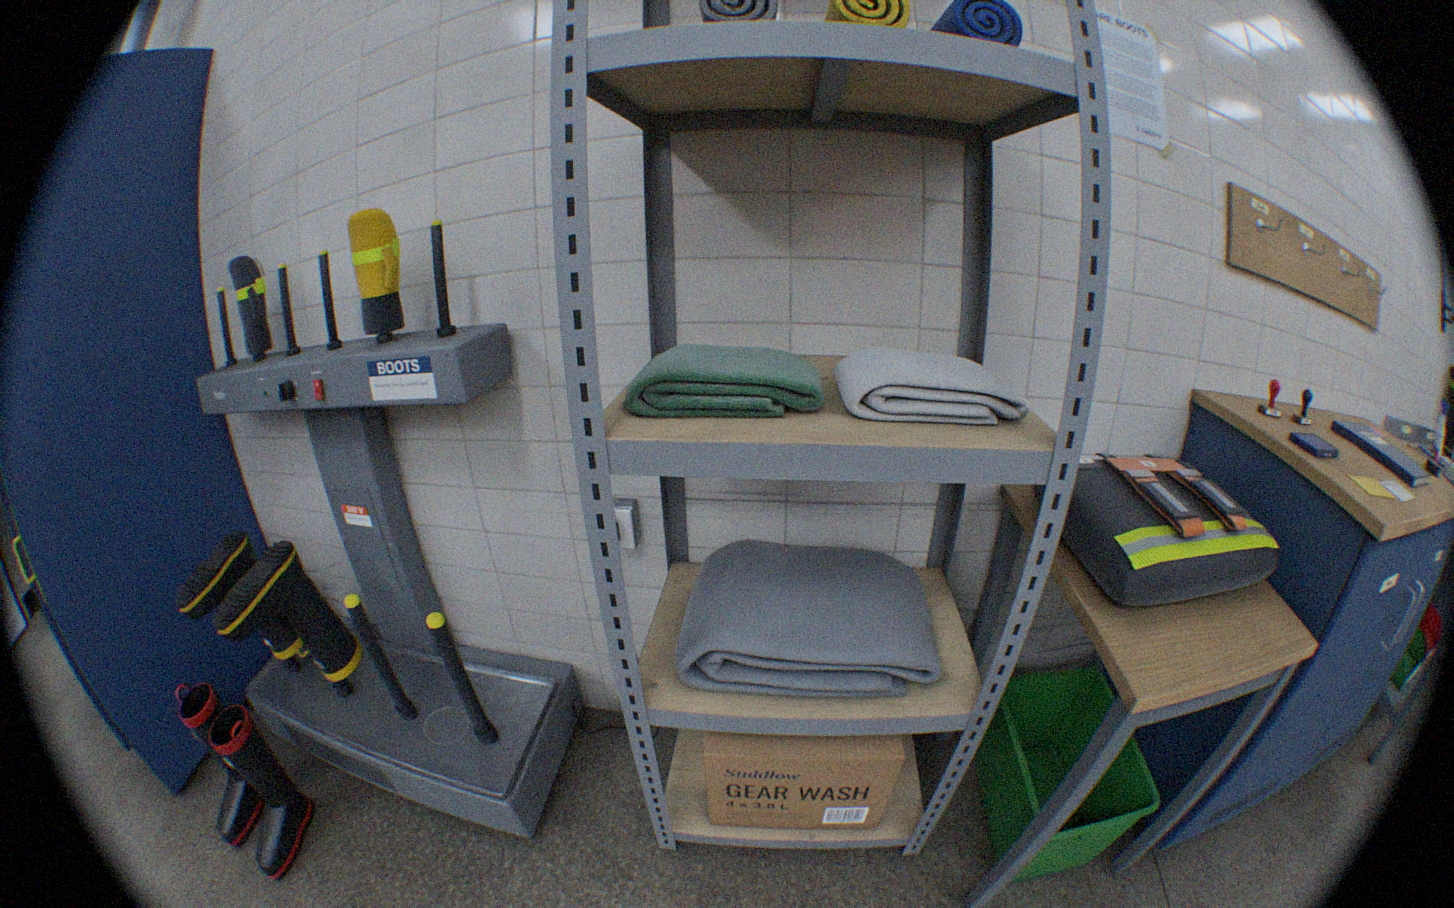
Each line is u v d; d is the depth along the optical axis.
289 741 0.985
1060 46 0.617
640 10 0.685
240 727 0.745
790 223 0.828
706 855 0.941
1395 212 0.417
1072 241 0.768
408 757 0.907
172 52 0.463
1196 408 0.824
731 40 0.395
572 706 1.220
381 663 0.938
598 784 1.112
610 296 0.904
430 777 0.874
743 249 0.852
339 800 0.912
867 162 0.770
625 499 1.047
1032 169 0.730
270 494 1.207
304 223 0.876
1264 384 0.789
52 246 0.310
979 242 0.794
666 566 1.117
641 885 0.863
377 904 0.679
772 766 0.816
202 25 0.573
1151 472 0.676
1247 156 0.597
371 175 0.830
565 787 1.094
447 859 0.848
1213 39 0.496
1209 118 0.592
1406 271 0.477
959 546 1.031
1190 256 0.727
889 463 0.549
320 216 0.868
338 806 0.894
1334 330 0.679
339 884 0.688
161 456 0.854
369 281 0.784
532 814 0.933
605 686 1.300
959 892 0.786
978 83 0.485
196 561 0.976
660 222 0.841
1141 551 0.553
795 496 1.022
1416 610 0.344
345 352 0.809
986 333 0.861
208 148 0.779
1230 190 0.634
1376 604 0.353
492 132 0.792
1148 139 0.652
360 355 0.776
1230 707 0.598
